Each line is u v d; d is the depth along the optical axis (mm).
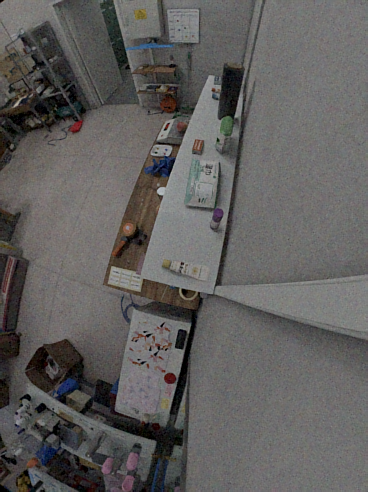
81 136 2385
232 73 422
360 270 59
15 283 1630
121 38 2484
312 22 76
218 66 1657
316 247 99
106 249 1886
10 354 1365
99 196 2061
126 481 531
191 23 1116
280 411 76
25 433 587
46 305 1710
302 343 87
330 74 76
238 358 186
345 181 76
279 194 181
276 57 212
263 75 325
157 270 496
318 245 97
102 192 2075
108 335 1648
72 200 2060
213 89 696
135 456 623
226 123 519
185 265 479
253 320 179
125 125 2399
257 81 409
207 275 489
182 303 984
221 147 568
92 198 2057
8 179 2247
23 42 877
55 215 2010
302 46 110
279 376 95
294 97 148
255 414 100
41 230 1959
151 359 947
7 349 1329
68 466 862
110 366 1556
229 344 242
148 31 1177
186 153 600
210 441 155
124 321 1691
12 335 1505
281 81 191
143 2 810
